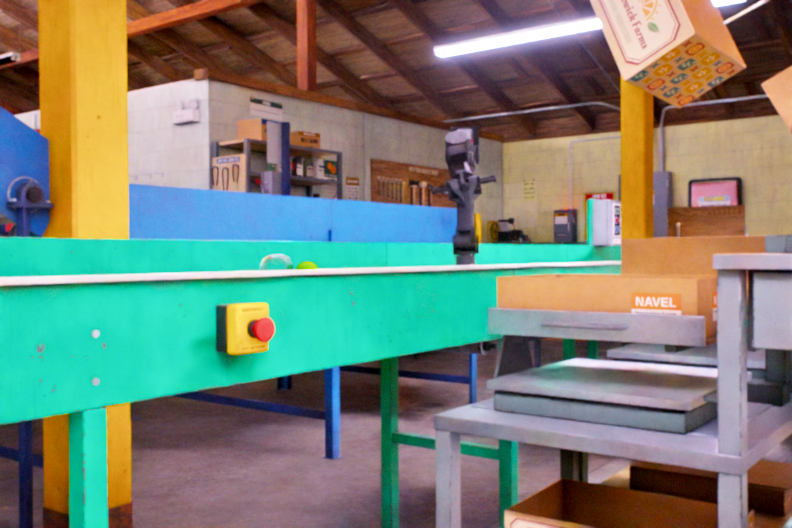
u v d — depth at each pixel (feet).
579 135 34.797
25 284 3.604
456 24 29.877
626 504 6.150
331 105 27.695
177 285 4.302
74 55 7.790
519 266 7.239
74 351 3.829
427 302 6.157
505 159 36.973
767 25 26.493
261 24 32.580
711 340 4.922
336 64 33.956
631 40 6.399
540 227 35.954
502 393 5.536
